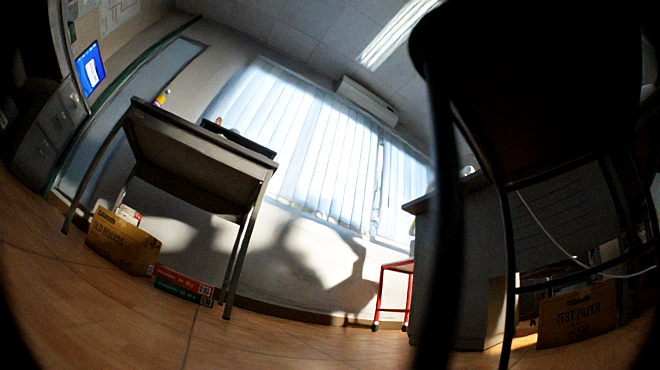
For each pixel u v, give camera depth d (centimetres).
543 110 22.7
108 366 8.0
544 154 29.7
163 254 113.7
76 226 74.6
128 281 50.0
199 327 44.1
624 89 9.5
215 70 184.7
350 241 198.8
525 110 24.3
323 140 215.3
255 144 117.3
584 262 120.0
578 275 20.6
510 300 30.7
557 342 30.7
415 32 21.8
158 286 68.9
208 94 172.6
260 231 159.3
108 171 103.4
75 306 12.2
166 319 36.8
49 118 40.9
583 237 38.6
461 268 9.8
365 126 258.9
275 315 139.4
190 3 174.4
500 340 63.8
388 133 282.0
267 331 73.5
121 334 16.5
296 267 163.6
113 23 90.0
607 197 32.3
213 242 137.2
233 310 104.3
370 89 279.4
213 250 135.1
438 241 11.0
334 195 197.7
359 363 48.8
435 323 8.5
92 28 66.5
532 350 37.1
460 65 20.9
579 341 23.6
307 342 70.1
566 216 47.6
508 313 29.8
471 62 21.7
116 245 63.6
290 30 218.4
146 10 125.7
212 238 137.8
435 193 13.0
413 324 88.9
